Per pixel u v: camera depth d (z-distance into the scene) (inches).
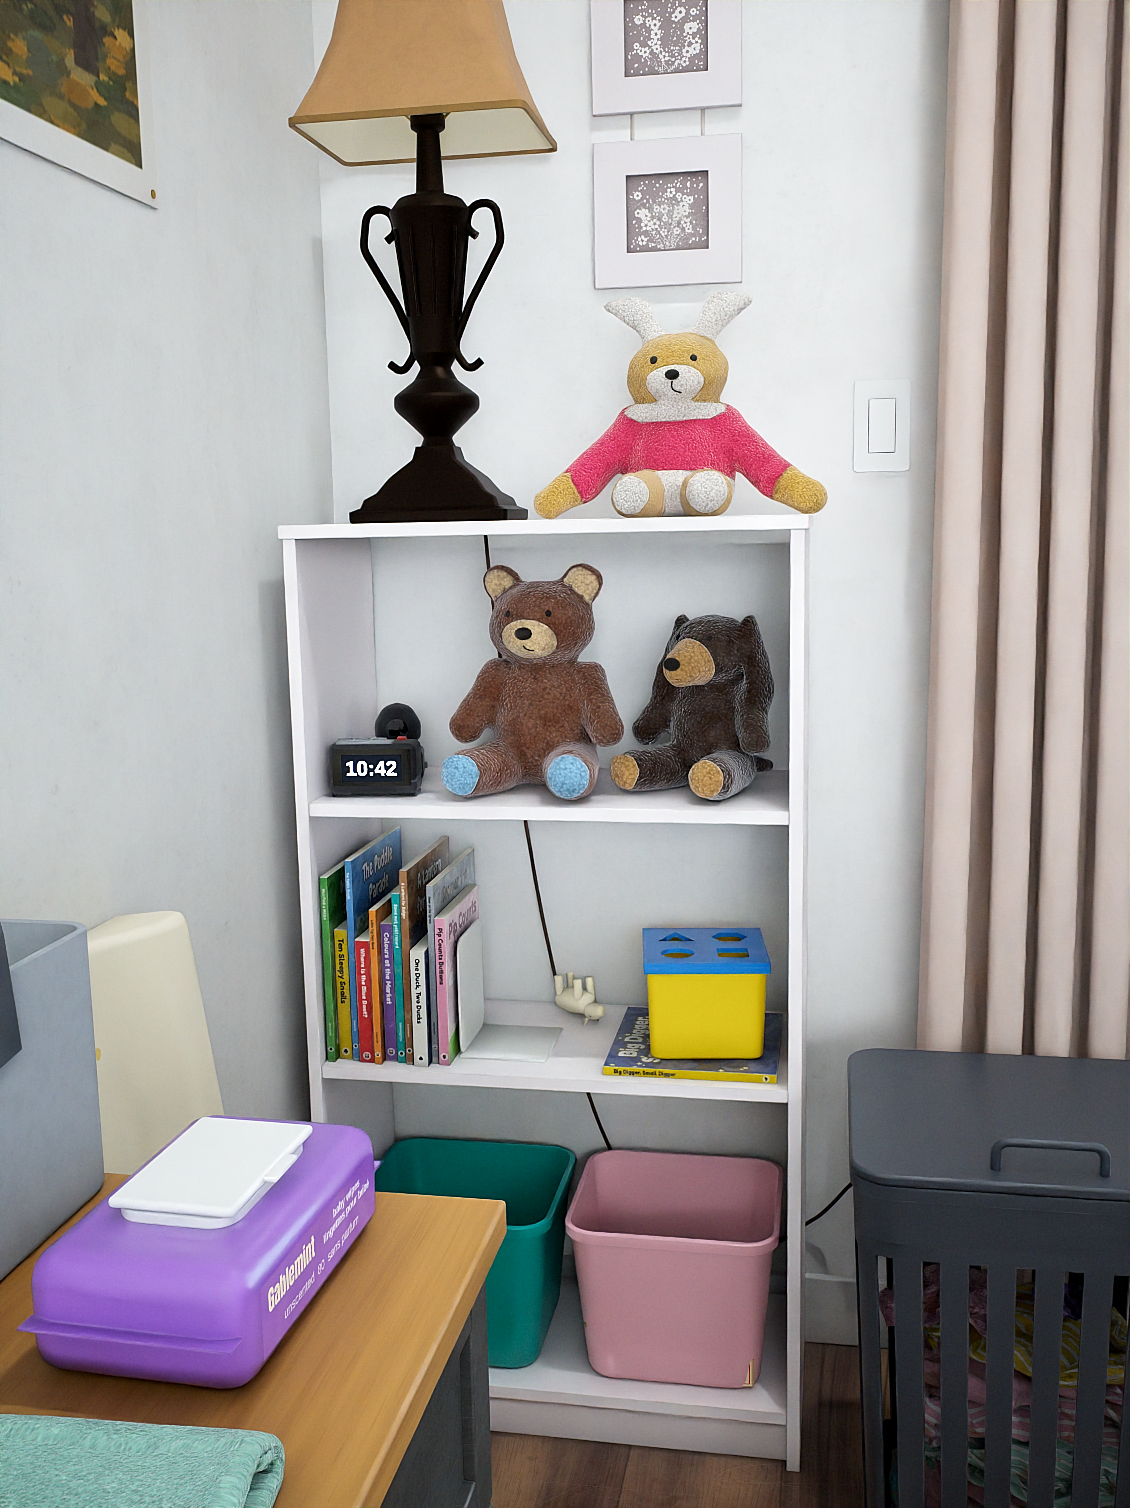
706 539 75.29
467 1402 32.85
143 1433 23.57
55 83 50.13
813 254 72.12
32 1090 31.43
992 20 62.22
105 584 54.20
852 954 77.27
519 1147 80.70
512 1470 70.29
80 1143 33.46
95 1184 34.16
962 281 64.01
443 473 69.71
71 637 51.82
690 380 64.34
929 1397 59.95
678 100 71.72
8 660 47.88
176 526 60.00
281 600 71.44
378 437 77.72
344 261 76.58
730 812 65.44
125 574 55.72
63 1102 32.70
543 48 73.00
